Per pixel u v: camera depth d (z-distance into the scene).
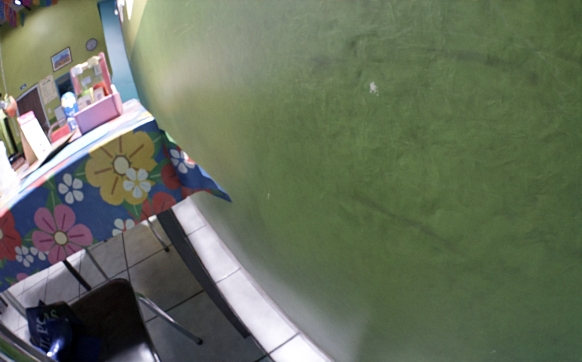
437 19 0.081
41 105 3.285
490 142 0.087
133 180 0.344
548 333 0.061
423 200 0.138
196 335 0.741
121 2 1.026
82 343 0.274
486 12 0.059
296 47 0.166
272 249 0.452
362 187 0.181
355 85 0.143
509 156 0.080
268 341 0.704
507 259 0.094
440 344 0.168
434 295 0.158
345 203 0.208
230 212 0.602
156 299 0.896
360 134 0.159
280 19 0.163
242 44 0.221
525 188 0.077
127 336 0.314
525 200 0.078
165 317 0.556
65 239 0.279
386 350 0.267
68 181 0.270
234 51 0.239
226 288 0.927
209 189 0.415
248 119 0.285
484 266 0.111
